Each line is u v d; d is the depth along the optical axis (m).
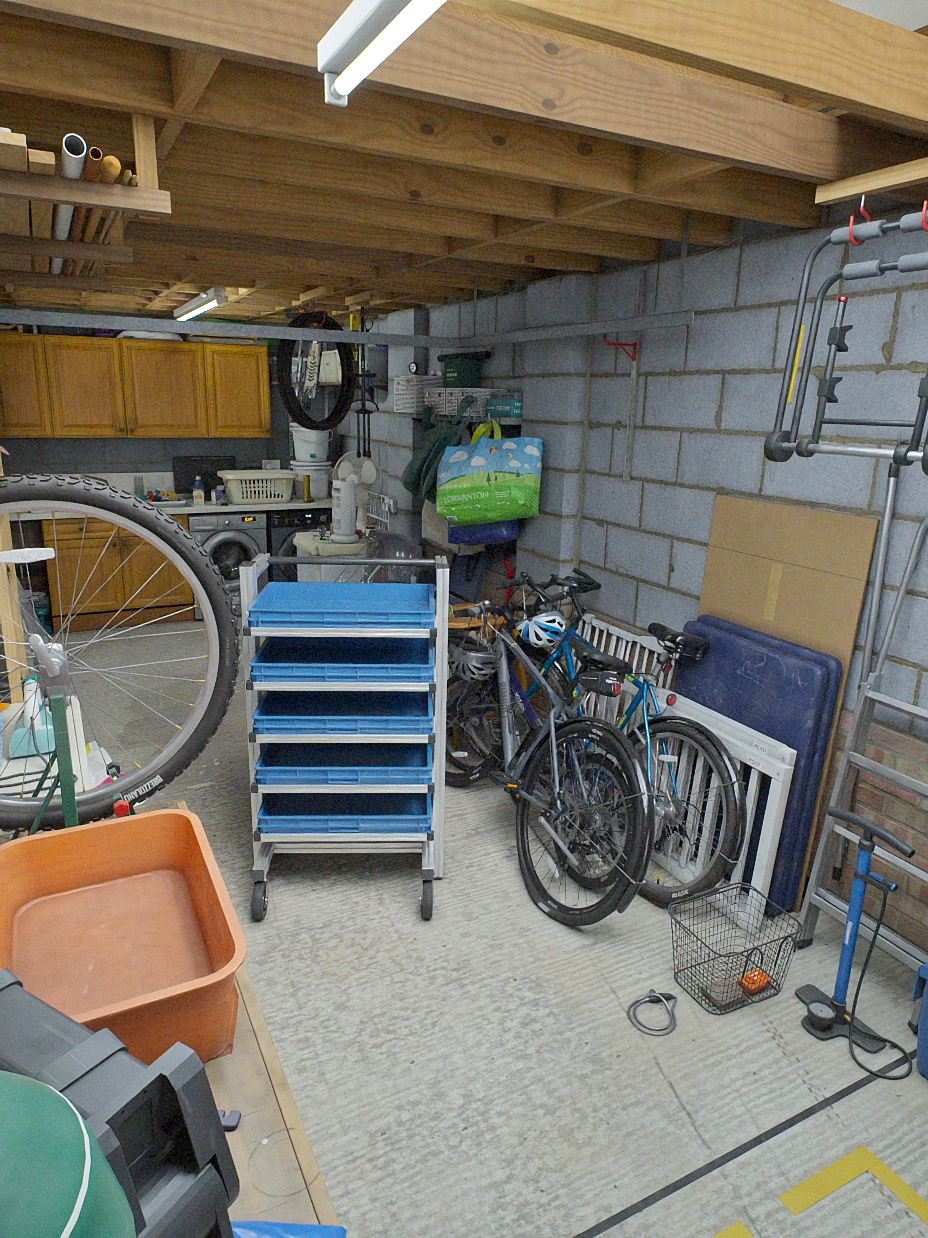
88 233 2.248
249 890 2.899
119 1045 0.504
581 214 2.670
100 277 3.145
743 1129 1.987
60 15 1.285
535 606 3.522
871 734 2.629
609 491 3.725
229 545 6.694
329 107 1.861
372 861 3.100
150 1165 0.489
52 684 1.358
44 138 1.950
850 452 2.126
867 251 2.473
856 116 2.052
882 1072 2.167
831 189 2.117
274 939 2.641
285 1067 2.138
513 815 3.470
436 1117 2.000
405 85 1.546
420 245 3.251
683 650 2.935
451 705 3.625
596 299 3.669
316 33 1.453
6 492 1.286
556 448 3.891
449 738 4.245
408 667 2.599
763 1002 2.413
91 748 3.028
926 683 2.443
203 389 6.176
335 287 4.559
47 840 1.293
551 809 2.852
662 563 3.450
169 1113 0.507
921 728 2.472
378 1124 1.977
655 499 3.449
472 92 1.609
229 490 6.293
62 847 1.305
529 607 3.582
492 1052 2.204
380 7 1.139
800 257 2.687
